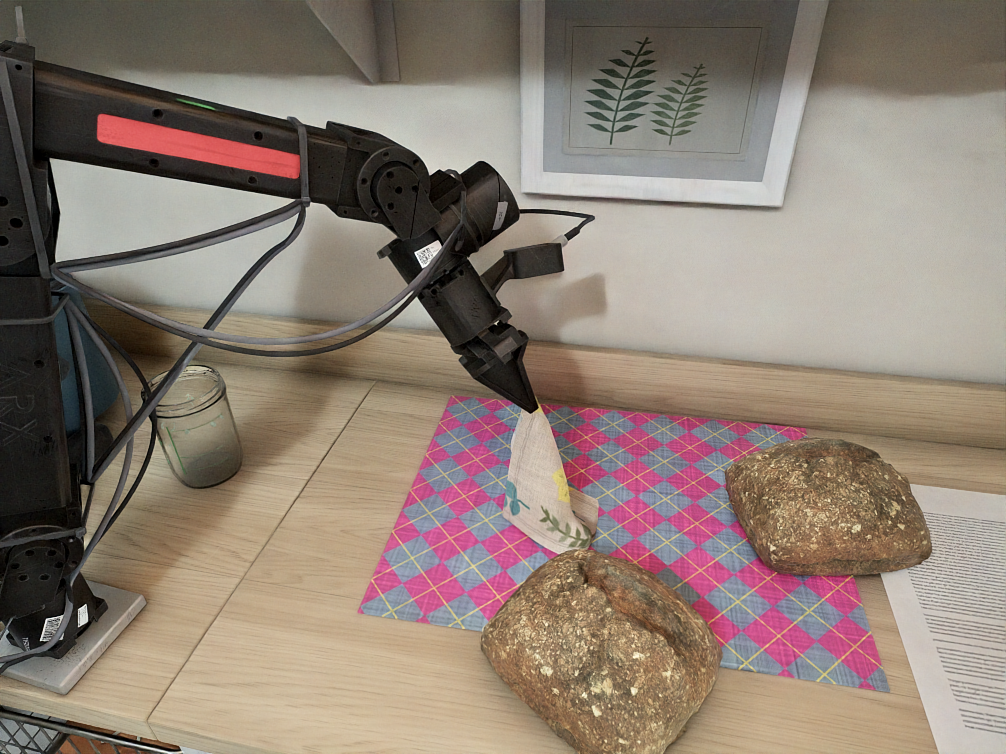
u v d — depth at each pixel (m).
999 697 0.512
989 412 0.735
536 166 0.689
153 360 0.951
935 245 0.666
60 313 0.728
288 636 0.566
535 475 0.629
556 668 0.466
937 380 0.738
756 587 0.600
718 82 0.614
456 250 0.552
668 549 0.639
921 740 0.485
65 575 0.512
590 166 0.681
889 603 0.586
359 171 0.480
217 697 0.521
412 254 0.542
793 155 0.631
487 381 0.581
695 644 0.480
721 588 0.600
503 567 0.624
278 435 0.800
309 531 0.668
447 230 0.542
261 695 0.522
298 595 0.602
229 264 0.863
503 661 0.497
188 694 0.523
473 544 0.648
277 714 0.509
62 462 0.475
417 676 0.533
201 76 0.729
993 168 0.617
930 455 0.752
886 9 0.568
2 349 0.419
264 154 0.444
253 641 0.563
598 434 0.790
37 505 0.478
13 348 0.422
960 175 0.626
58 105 0.375
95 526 0.678
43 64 0.385
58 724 0.647
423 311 0.840
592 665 0.458
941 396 0.737
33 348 0.428
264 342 0.442
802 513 0.586
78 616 0.542
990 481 0.715
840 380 0.752
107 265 0.410
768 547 0.594
